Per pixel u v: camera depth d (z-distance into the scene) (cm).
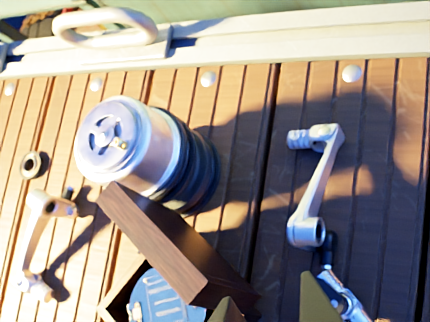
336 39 49.2
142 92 58.1
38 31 168.7
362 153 45.4
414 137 43.8
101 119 43.6
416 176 42.9
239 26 54.4
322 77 48.9
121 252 53.5
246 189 49.3
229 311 9.7
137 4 90.8
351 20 49.1
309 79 49.7
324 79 48.8
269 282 45.9
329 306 8.3
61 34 58.1
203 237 49.9
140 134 41.5
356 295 42.4
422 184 42.7
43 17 162.9
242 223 48.5
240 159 50.4
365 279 42.5
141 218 37.1
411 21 46.7
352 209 44.7
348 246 44.0
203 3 87.2
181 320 44.6
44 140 62.5
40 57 68.6
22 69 67.7
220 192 50.4
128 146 41.3
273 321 44.9
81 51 62.6
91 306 53.3
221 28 55.4
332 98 48.0
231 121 51.9
